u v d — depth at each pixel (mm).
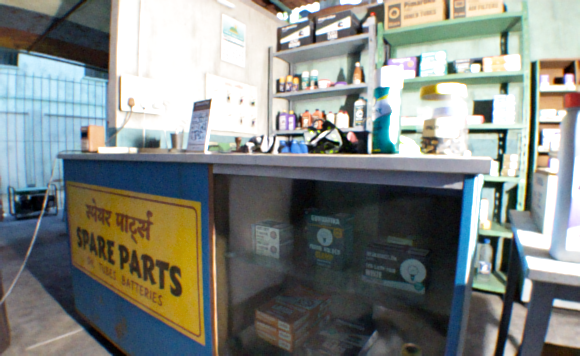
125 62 1669
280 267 1054
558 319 1539
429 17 1943
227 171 744
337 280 1190
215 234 796
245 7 2423
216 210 793
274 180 991
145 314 1035
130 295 1085
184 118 2038
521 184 1698
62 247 2748
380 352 1094
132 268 1056
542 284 397
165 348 981
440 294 963
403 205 1013
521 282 1787
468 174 452
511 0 1896
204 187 797
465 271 462
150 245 971
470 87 2110
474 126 1826
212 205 785
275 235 781
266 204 965
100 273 1228
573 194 391
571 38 1711
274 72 2801
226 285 842
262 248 814
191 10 2001
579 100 382
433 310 978
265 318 850
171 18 1882
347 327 873
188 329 891
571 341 1307
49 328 1416
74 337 1369
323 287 1228
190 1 1986
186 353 912
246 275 909
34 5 2808
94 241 1234
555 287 387
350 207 1135
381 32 2099
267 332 844
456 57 2152
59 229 3407
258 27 2573
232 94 2362
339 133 730
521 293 1719
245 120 2503
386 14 2115
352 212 1132
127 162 1018
